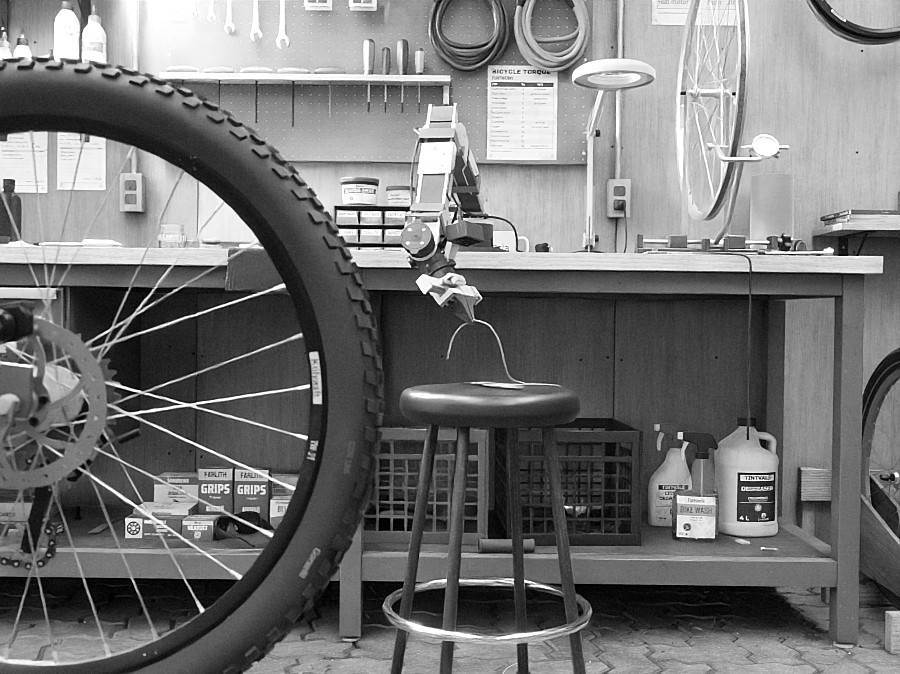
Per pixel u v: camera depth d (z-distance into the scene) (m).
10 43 2.897
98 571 2.297
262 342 2.907
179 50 2.871
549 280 2.284
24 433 0.942
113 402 0.990
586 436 2.414
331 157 2.874
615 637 2.353
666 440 2.908
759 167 2.896
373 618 2.481
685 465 2.670
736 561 2.292
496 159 2.872
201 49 2.870
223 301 2.905
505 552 2.340
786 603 2.667
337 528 0.956
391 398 2.908
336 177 2.900
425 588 2.026
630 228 2.900
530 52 2.828
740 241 2.475
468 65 2.837
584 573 2.293
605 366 2.905
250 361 2.908
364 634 2.352
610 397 2.906
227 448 2.911
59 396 0.941
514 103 2.869
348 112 2.872
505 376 2.906
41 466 1.010
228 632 0.959
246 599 0.965
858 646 2.315
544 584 2.031
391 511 2.421
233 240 2.903
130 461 2.913
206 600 2.620
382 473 2.421
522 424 1.732
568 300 2.903
